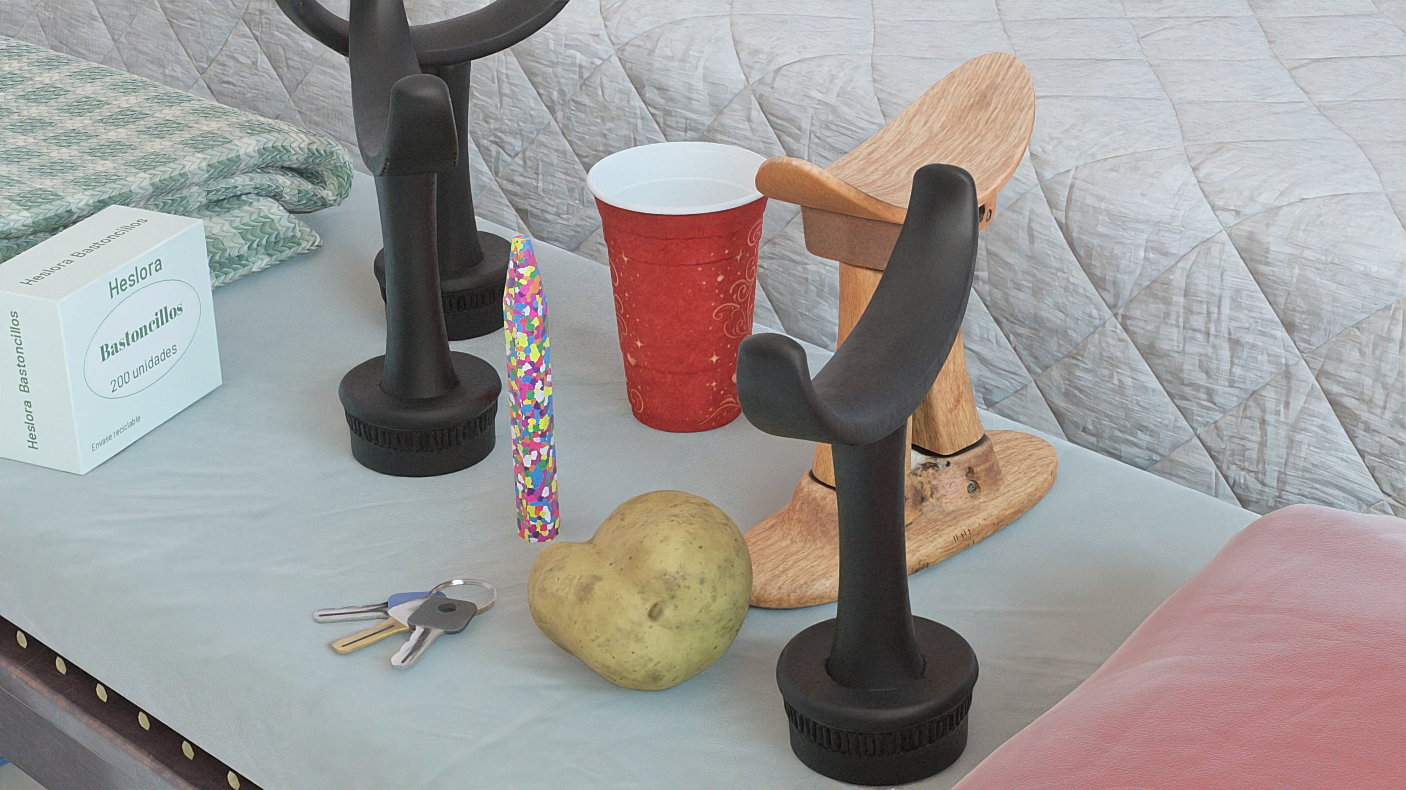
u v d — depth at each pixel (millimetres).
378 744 917
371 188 1413
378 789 907
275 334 1248
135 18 1726
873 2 1403
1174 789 729
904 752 877
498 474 1102
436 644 975
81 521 1072
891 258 893
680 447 1119
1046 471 1065
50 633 1054
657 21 1380
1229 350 1146
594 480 1094
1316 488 1130
